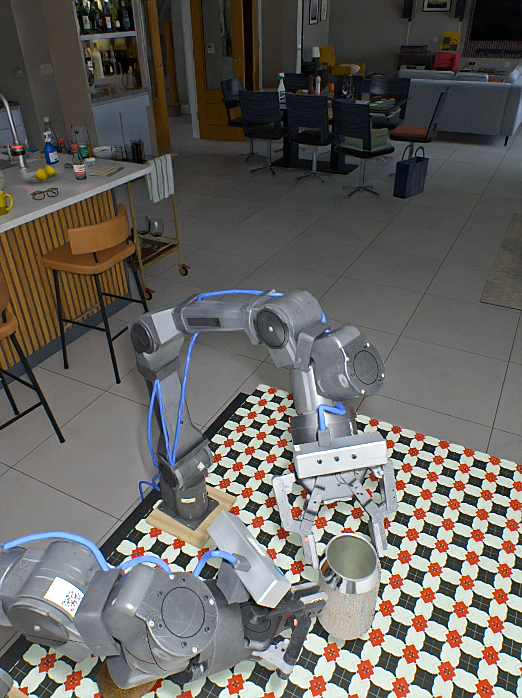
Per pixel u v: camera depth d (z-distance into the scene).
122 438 2.440
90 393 2.725
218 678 0.780
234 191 5.551
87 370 2.896
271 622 0.489
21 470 2.283
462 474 1.104
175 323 0.741
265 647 0.463
